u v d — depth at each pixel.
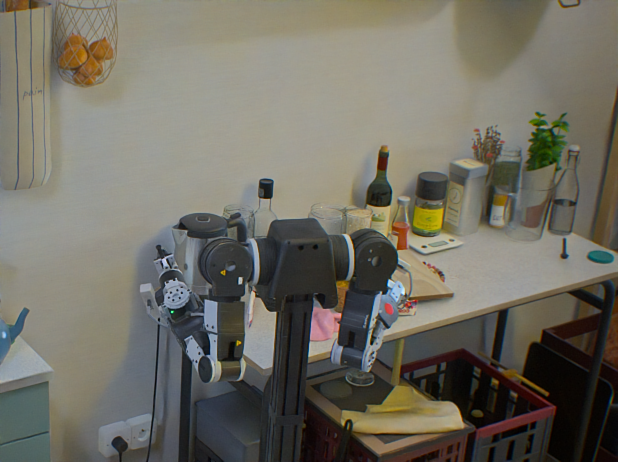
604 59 3.887
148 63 3.081
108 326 3.358
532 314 4.233
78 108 3.036
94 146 3.103
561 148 3.684
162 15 3.045
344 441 3.362
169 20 3.060
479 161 3.693
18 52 2.789
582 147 4.006
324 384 3.575
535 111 3.830
